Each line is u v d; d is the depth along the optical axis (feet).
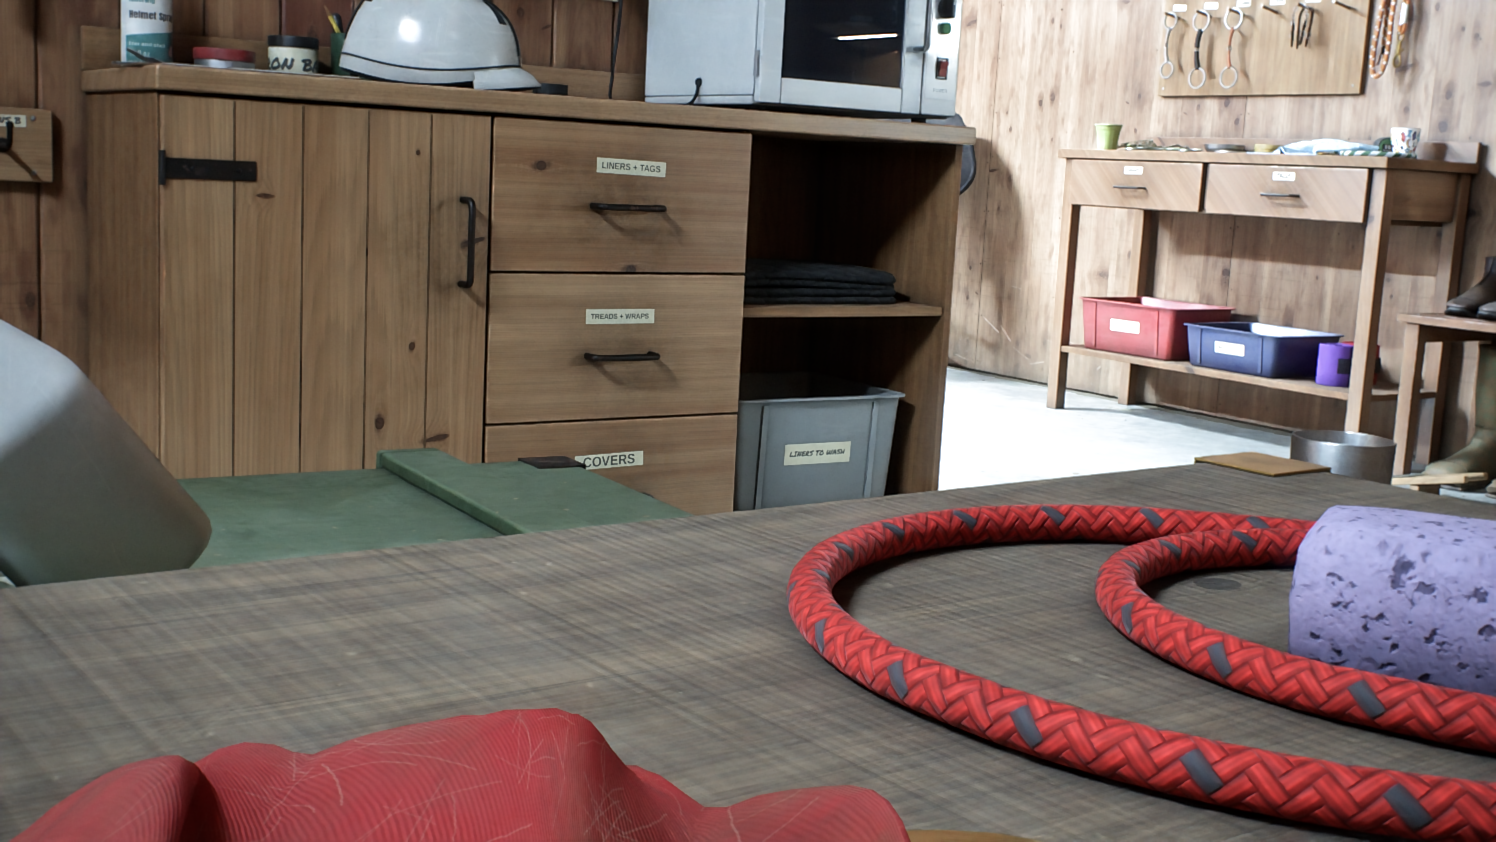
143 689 1.145
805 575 1.403
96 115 8.436
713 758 1.068
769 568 1.583
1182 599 1.548
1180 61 18.213
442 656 1.254
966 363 21.487
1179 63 18.226
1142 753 1.032
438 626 1.333
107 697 1.125
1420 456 15.749
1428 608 1.221
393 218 8.079
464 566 1.530
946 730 1.146
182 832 0.711
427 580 1.473
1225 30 17.680
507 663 1.245
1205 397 18.186
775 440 9.920
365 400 8.140
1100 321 17.776
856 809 0.736
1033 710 1.082
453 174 8.219
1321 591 1.260
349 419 8.110
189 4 8.849
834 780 1.041
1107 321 17.693
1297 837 0.989
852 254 11.005
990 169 20.954
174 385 7.612
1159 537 1.631
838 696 1.208
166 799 0.713
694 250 9.077
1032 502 1.978
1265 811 1.004
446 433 8.413
